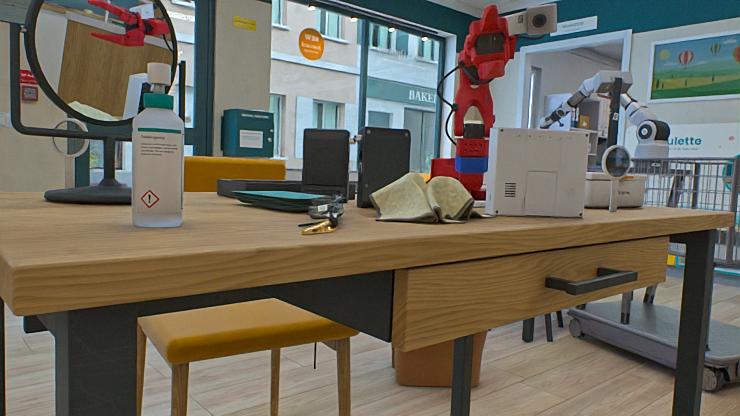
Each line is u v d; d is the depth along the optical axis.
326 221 0.475
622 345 2.433
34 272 0.288
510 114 6.124
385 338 0.512
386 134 0.780
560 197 0.751
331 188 0.861
